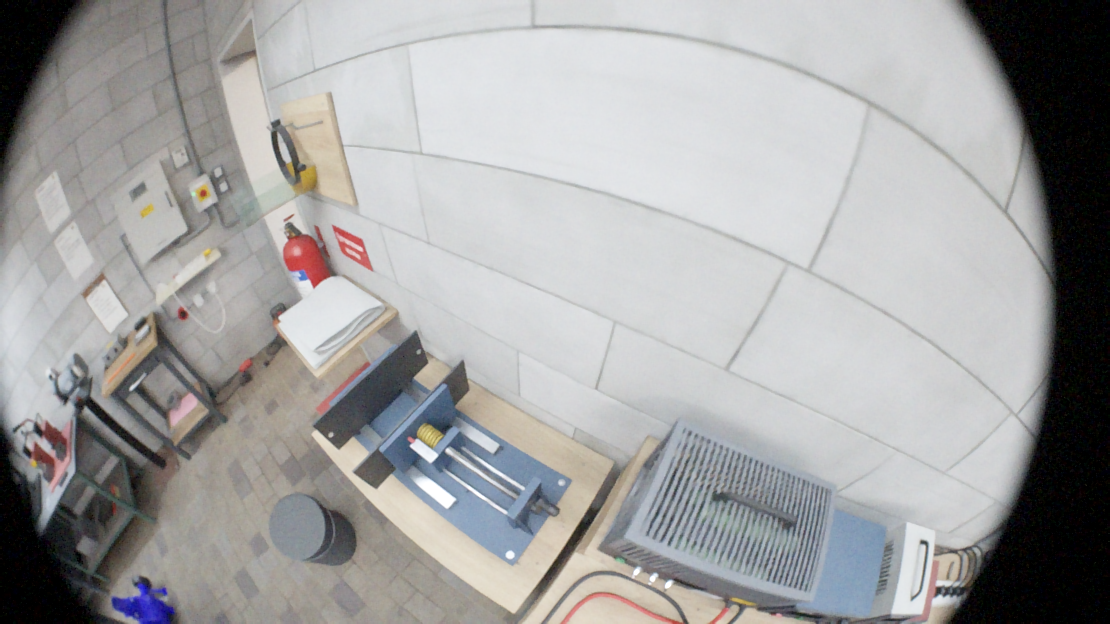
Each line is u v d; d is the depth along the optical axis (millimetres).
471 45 351
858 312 249
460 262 653
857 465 323
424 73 418
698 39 217
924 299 174
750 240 307
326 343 845
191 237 1360
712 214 320
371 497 692
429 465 765
